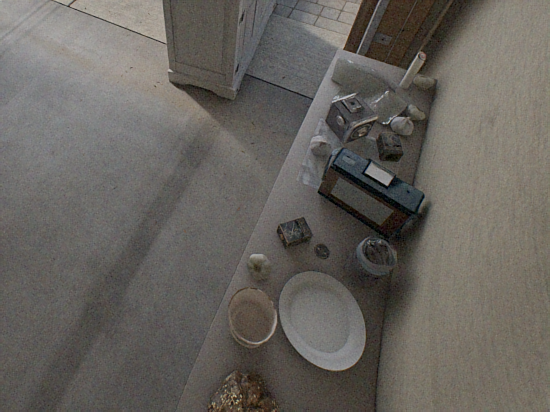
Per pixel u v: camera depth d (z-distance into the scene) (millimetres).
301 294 831
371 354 774
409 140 1055
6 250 1850
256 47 2600
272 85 2401
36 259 1818
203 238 1841
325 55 2540
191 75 2359
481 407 484
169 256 1797
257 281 854
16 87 2480
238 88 2377
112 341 1607
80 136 2226
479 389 490
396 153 987
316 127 1092
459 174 714
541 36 658
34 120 2311
